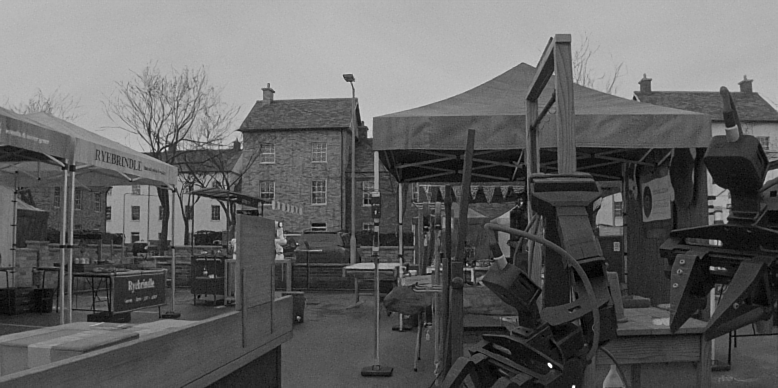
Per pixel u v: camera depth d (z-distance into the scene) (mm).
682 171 6086
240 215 1562
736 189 560
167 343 1124
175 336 1160
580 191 932
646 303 3238
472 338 5939
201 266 12872
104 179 10227
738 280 506
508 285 634
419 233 9163
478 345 727
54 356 977
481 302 5688
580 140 5647
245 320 1568
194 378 1241
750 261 513
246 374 1688
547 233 1030
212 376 1341
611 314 684
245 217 1599
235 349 1498
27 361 978
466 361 683
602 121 5645
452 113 5993
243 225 1582
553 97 2781
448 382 677
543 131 5685
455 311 2254
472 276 10739
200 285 12841
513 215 8332
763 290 514
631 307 3237
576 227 856
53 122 8033
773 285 514
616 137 5625
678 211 6193
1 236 9965
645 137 5610
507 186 9086
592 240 758
